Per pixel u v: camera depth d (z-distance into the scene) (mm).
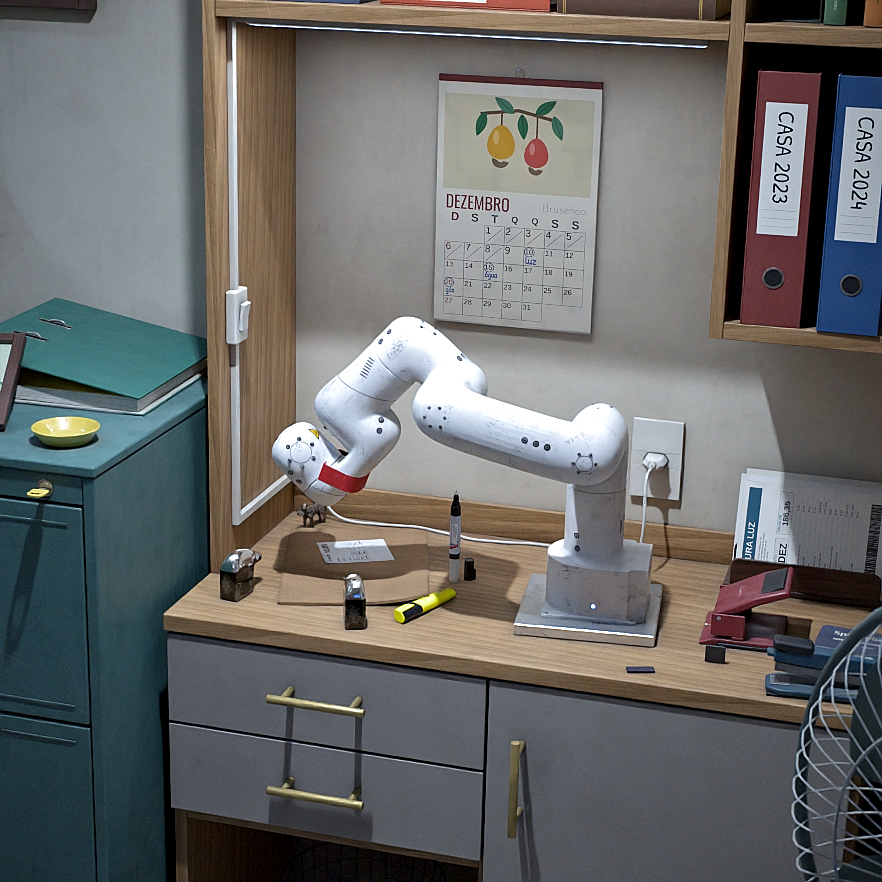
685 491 2672
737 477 2644
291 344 2763
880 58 2415
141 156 2771
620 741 2309
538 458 2287
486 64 2578
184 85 2718
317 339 2773
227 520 2588
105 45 2736
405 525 2789
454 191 2634
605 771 2327
